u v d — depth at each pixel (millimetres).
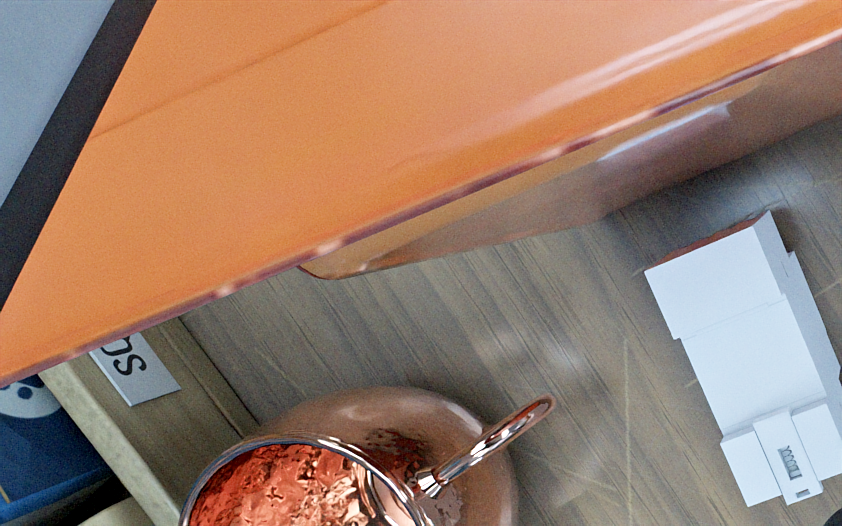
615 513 412
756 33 115
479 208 189
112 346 375
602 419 404
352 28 122
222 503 353
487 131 122
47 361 129
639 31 118
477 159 122
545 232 310
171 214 129
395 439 328
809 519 403
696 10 117
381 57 122
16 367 131
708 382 334
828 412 325
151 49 128
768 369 331
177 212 129
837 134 370
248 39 126
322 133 125
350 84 123
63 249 132
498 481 361
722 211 381
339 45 122
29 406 364
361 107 124
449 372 407
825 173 373
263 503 378
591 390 402
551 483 413
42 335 134
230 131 126
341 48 122
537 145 119
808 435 328
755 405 335
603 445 406
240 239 129
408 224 186
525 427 327
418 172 124
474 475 347
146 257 131
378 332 407
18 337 135
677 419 400
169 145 128
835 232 377
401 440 330
